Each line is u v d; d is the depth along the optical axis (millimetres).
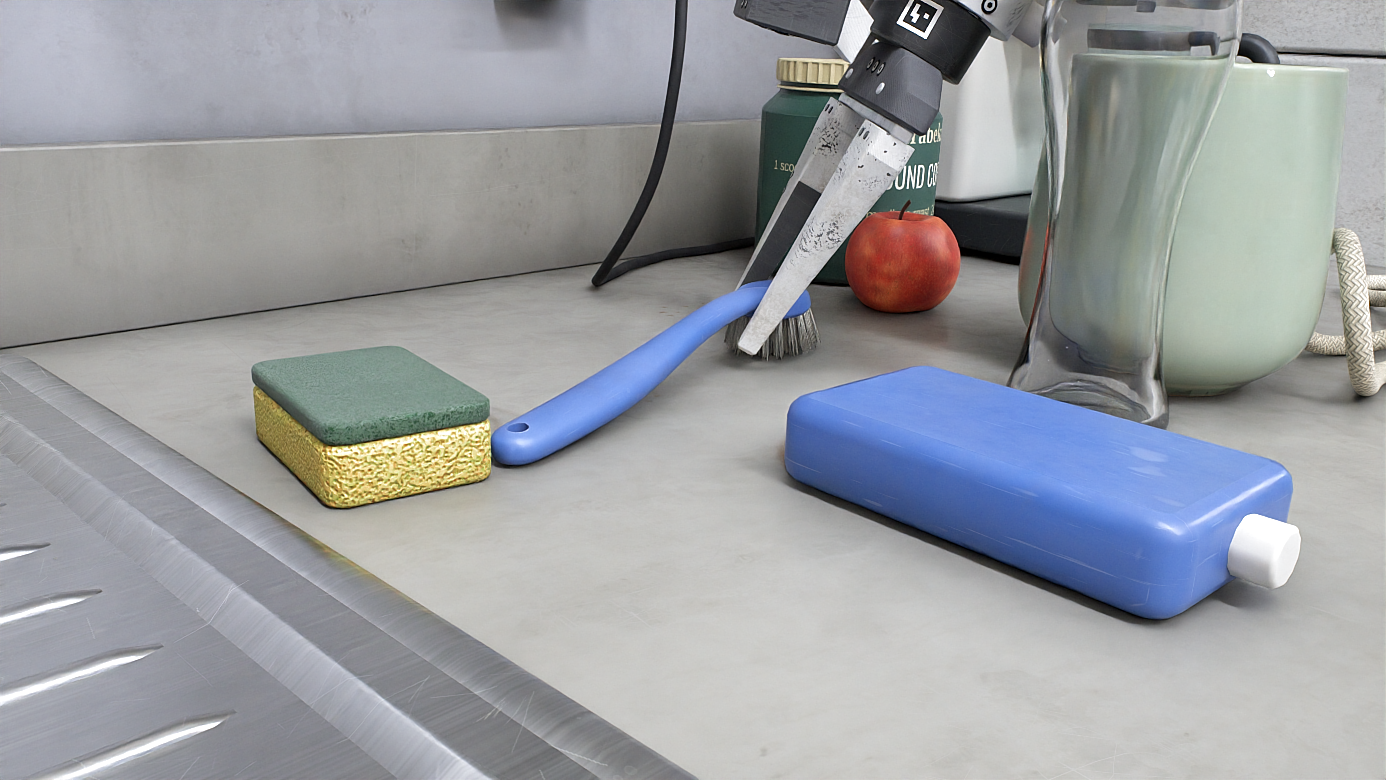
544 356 615
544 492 435
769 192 829
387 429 412
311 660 313
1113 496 356
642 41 871
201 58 644
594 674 313
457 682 302
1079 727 298
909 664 325
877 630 343
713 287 799
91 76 607
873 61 587
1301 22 1025
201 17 639
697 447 489
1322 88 529
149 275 632
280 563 365
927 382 468
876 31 562
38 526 399
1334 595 376
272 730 290
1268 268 540
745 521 416
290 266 689
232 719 294
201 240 648
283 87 681
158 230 630
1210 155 528
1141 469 380
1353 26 997
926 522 401
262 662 319
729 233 960
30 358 576
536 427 461
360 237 718
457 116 771
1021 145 987
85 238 604
